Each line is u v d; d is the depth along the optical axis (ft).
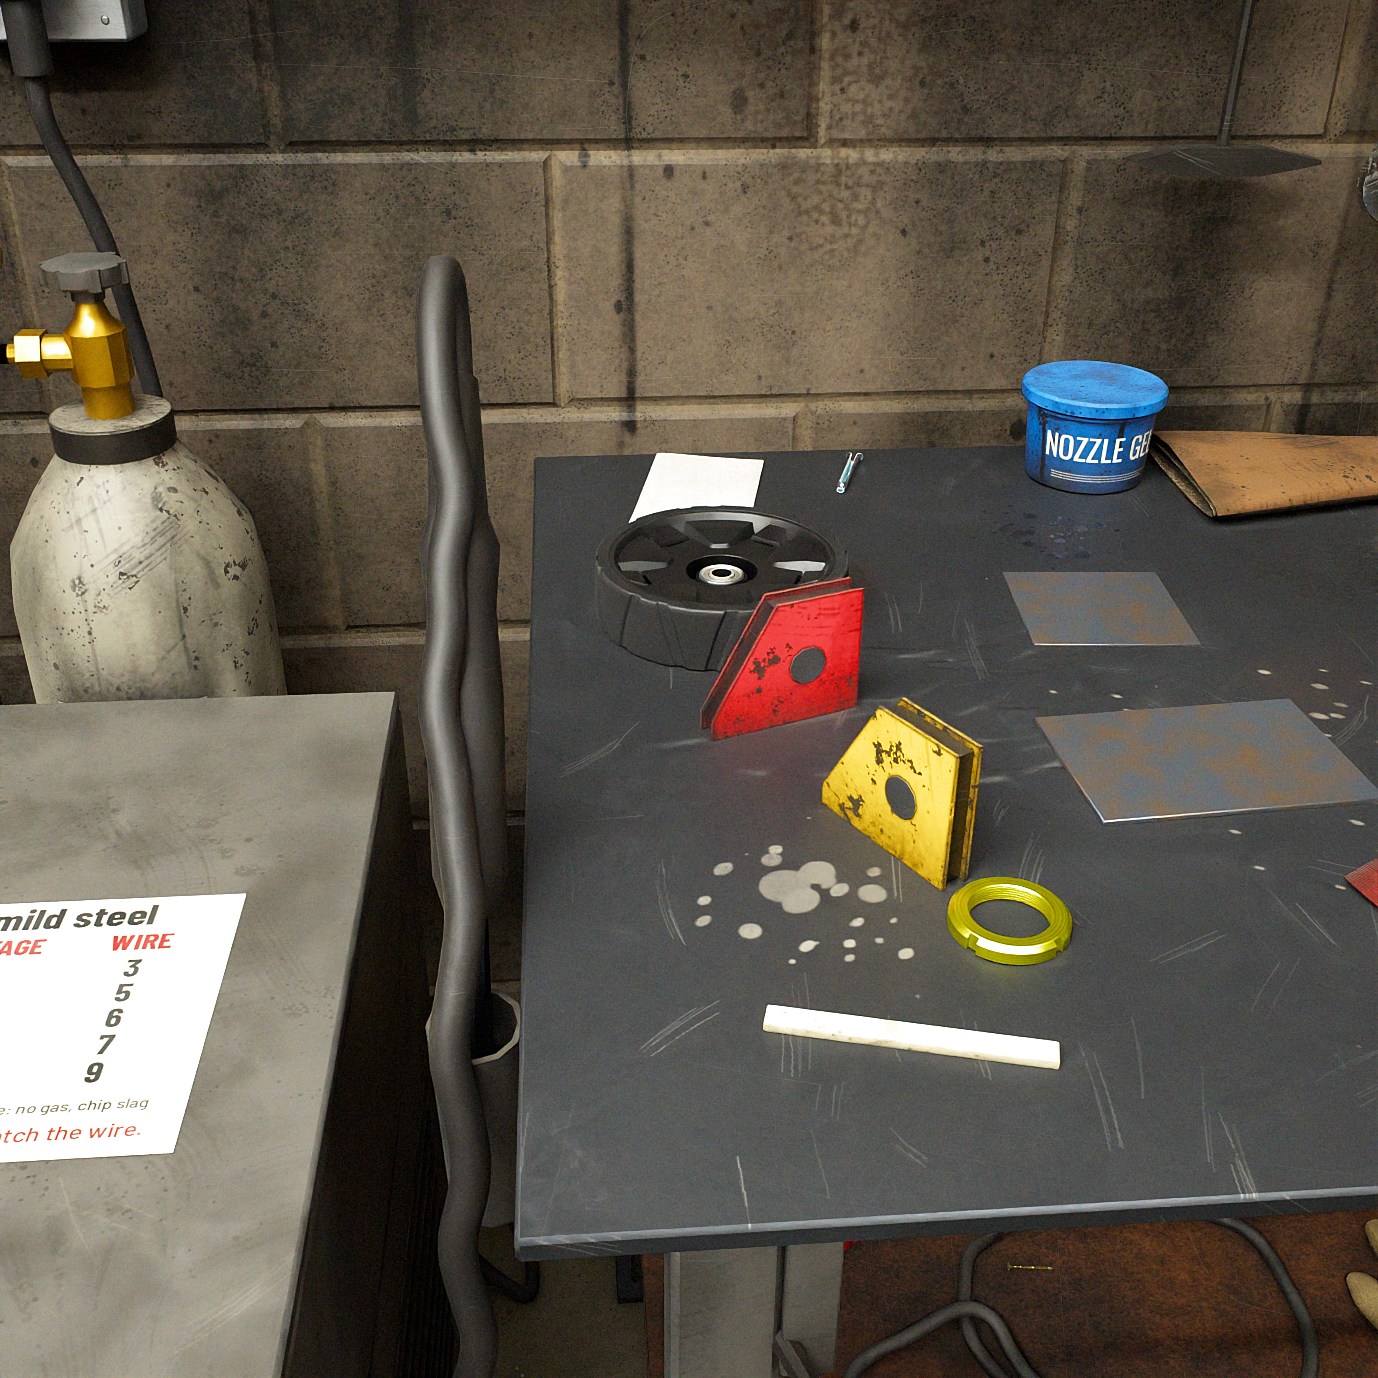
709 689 2.867
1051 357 4.141
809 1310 2.194
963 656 2.986
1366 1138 1.899
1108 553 3.410
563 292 3.944
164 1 3.528
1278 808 2.521
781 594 2.676
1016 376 4.149
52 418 3.375
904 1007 2.103
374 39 3.602
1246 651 3.011
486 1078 2.193
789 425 4.167
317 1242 2.212
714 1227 1.775
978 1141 1.891
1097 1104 1.947
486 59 3.644
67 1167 2.215
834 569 3.017
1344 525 3.553
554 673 2.918
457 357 2.314
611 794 2.557
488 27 3.609
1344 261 4.062
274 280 3.863
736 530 3.221
